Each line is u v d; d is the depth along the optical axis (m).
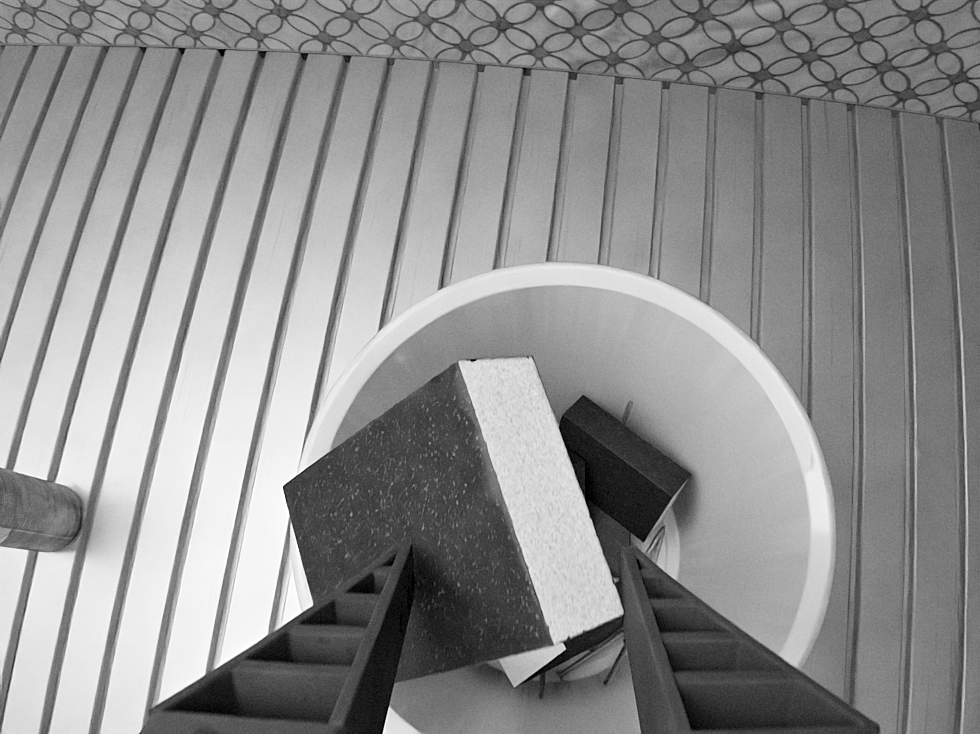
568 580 0.178
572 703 0.520
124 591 0.654
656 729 0.134
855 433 0.665
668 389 0.507
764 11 0.652
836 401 0.662
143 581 0.644
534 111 0.763
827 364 0.673
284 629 0.151
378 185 0.747
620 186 0.734
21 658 0.628
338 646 0.150
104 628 0.633
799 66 0.713
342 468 0.224
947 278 0.691
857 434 0.665
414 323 0.424
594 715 0.475
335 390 0.412
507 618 0.176
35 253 0.745
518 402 0.193
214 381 0.696
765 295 0.695
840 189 0.723
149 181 0.762
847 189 0.723
